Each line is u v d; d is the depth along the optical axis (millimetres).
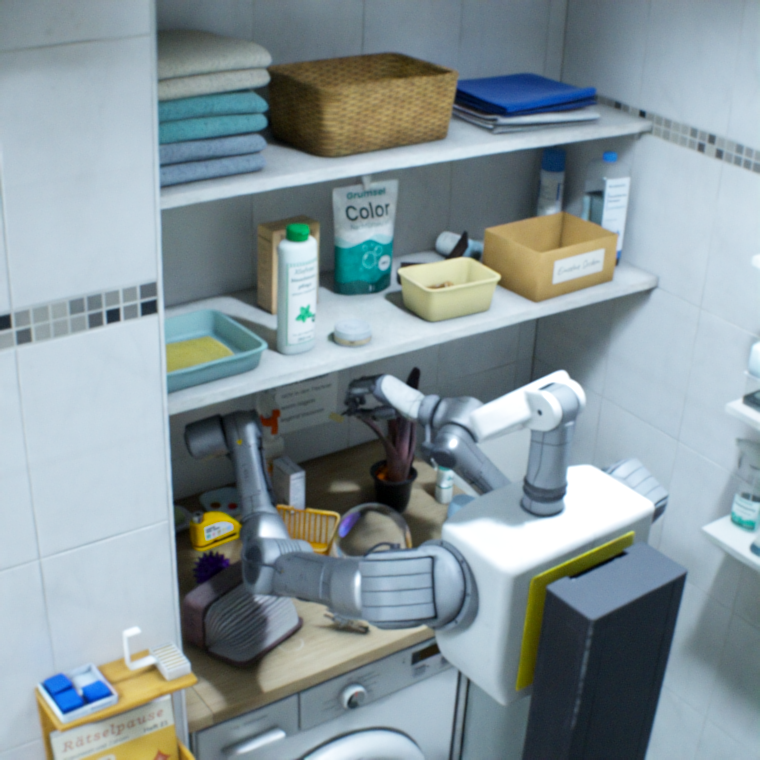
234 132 2050
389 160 2222
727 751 2854
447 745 2563
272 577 2011
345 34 2404
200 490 2672
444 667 2431
